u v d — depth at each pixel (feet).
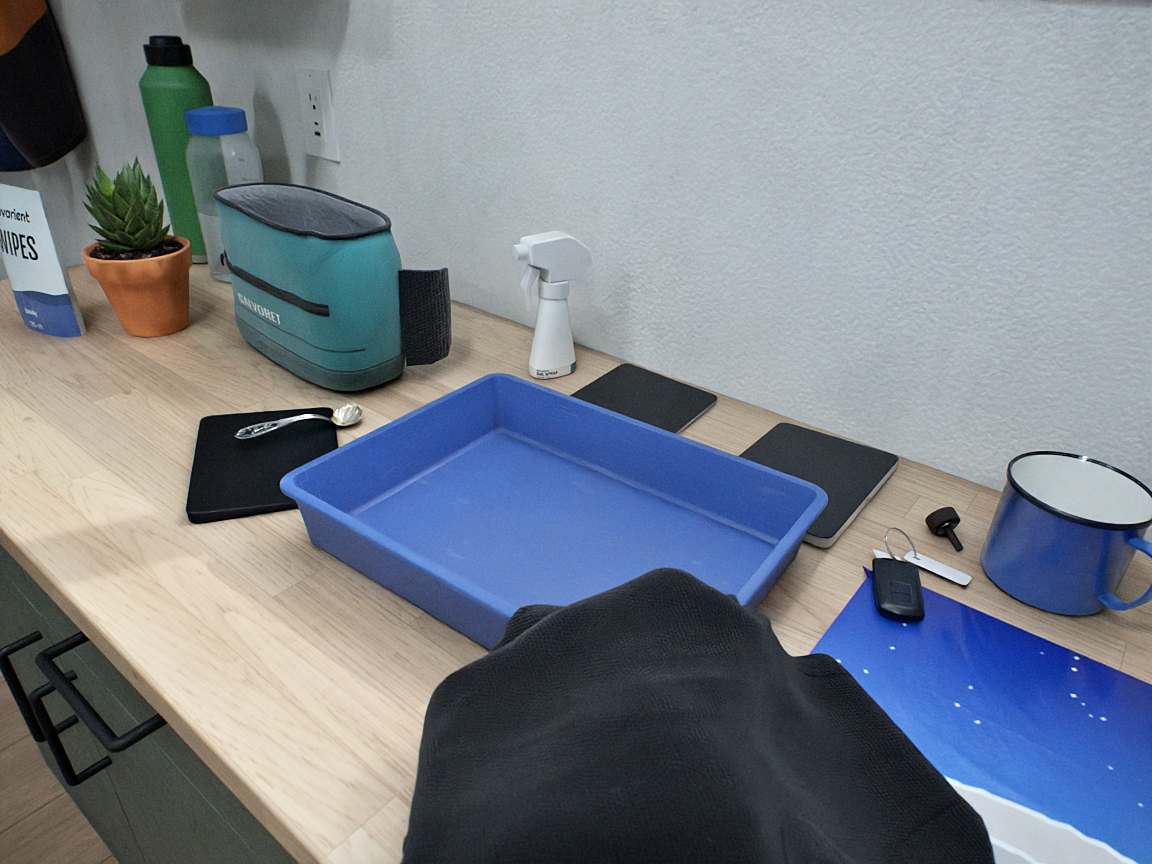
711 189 2.391
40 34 4.565
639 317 2.754
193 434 2.286
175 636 1.585
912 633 1.660
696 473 1.990
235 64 3.719
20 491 2.007
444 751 1.173
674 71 2.322
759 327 2.466
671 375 2.761
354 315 2.348
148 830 2.775
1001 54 1.798
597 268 2.790
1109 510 1.801
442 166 3.093
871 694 1.509
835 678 1.487
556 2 2.487
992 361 2.063
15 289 2.834
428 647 1.582
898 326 2.186
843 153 2.104
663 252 2.588
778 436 2.354
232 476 2.046
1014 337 2.007
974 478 2.212
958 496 2.134
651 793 1.032
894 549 1.918
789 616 1.697
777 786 1.128
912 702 1.495
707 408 2.516
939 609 1.729
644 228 2.599
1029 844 1.250
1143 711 1.496
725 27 2.177
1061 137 1.785
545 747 1.137
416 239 3.362
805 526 1.684
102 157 5.031
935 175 1.981
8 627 3.106
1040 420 2.043
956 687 1.532
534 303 3.057
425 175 3.175
